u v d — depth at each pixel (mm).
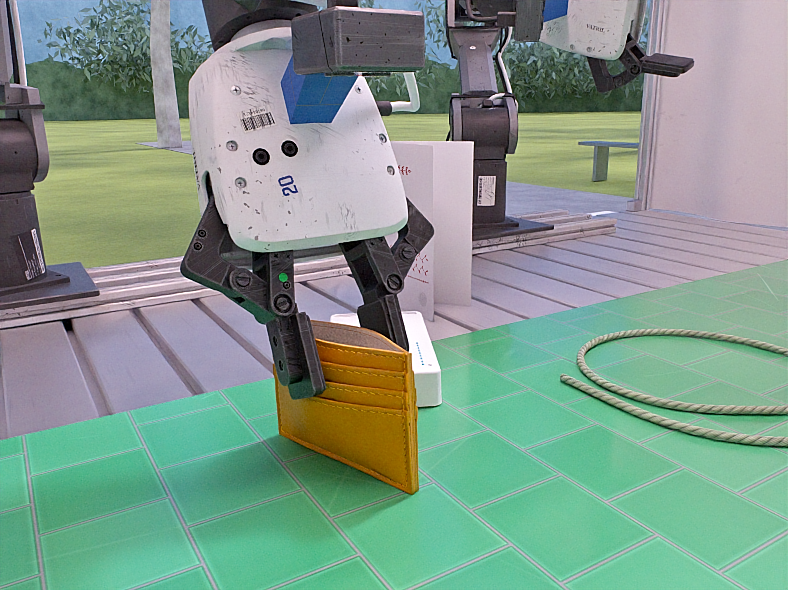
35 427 402
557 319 584
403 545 289
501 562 277
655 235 943
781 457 354
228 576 271
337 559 280
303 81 297
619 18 622
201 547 289
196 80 326
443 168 603
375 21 259
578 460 355
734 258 800
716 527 297
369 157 342
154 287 642
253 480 341
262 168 312
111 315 618
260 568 276
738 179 1017
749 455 357
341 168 332
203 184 328
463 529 299
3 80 570
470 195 599
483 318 593
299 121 322
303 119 322
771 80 961
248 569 275
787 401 419
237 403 429
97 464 358
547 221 958
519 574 270
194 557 283
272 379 466
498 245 857
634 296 649
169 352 537
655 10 1074
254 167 310
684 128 1108
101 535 298
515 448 368
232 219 304
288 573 272
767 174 990
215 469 351
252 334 561
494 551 284
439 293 636
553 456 359
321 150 327
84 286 618
